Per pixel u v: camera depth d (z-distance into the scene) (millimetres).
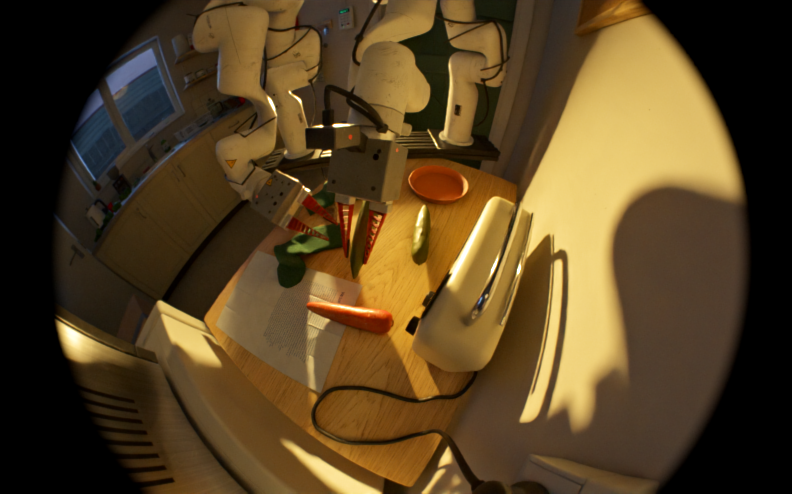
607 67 90
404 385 274
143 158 650
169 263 969
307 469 156
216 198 1260
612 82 90
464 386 269
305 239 420
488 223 251
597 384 71
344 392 265
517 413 135
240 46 131
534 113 598
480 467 120
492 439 140
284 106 421
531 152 527
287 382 265
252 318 323
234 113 1022
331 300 352
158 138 713
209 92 939
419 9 152
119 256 494
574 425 67
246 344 293
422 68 995
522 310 252
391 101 196
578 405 76
